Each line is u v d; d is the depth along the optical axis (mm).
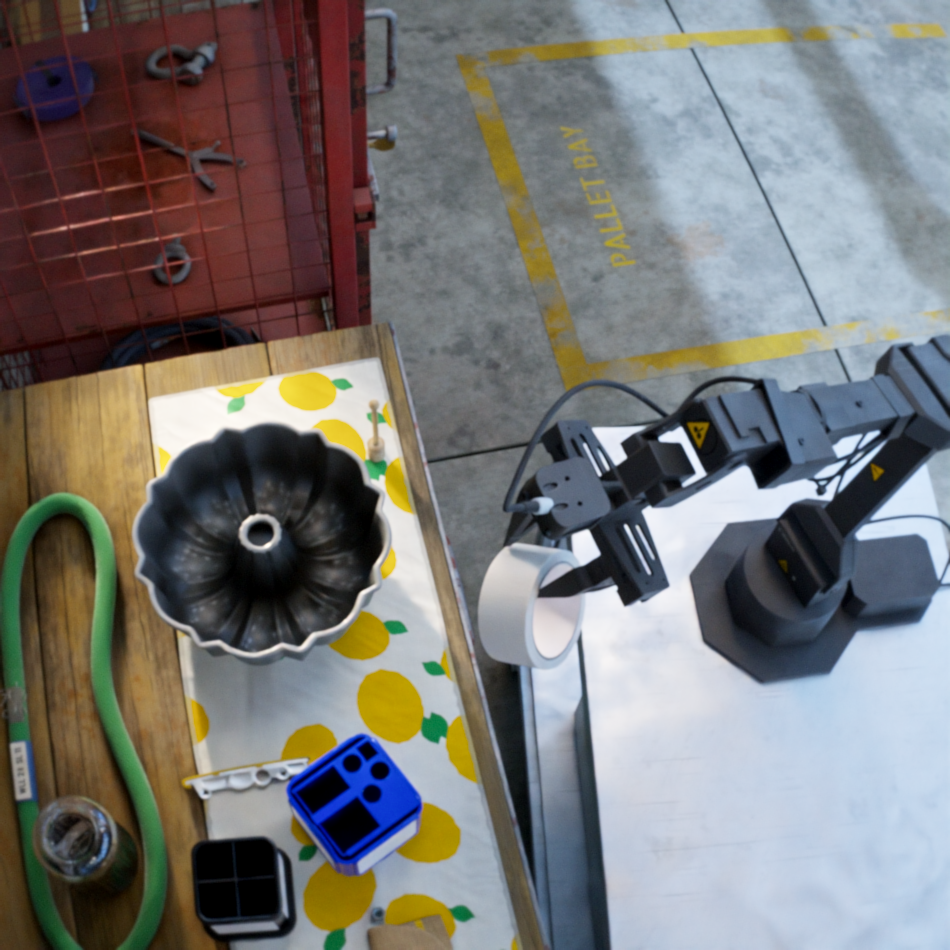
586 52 2999
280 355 1430
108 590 1254
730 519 1466
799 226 2760
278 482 1330
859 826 1290
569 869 1893
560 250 2678
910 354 1047
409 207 2713
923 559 1394
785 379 2549
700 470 1496
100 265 1629
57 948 1072
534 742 2004
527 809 2086
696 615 1403
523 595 965
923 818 1296
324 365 1427
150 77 1812
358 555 1295
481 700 1246
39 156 1724
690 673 1369
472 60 2959
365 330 1454
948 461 2477
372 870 1152
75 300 1599
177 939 1105
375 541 1265
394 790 1104
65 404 1382
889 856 1274
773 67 3027
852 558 1258
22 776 1147
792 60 3048
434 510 1347
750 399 881
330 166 1372
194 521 1297
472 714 1236
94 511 1298
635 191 2777
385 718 1228
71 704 1211
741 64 3022
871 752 1332
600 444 962
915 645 1399
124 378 1404
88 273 1622
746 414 870
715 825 1285
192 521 1297
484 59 2963
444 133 2831
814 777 1316
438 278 2621
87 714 1208
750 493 1485
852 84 3022
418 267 2632
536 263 2654
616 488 881
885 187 2846
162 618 1160
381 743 1214
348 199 1430
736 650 1375
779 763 1322
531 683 2054
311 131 2087
